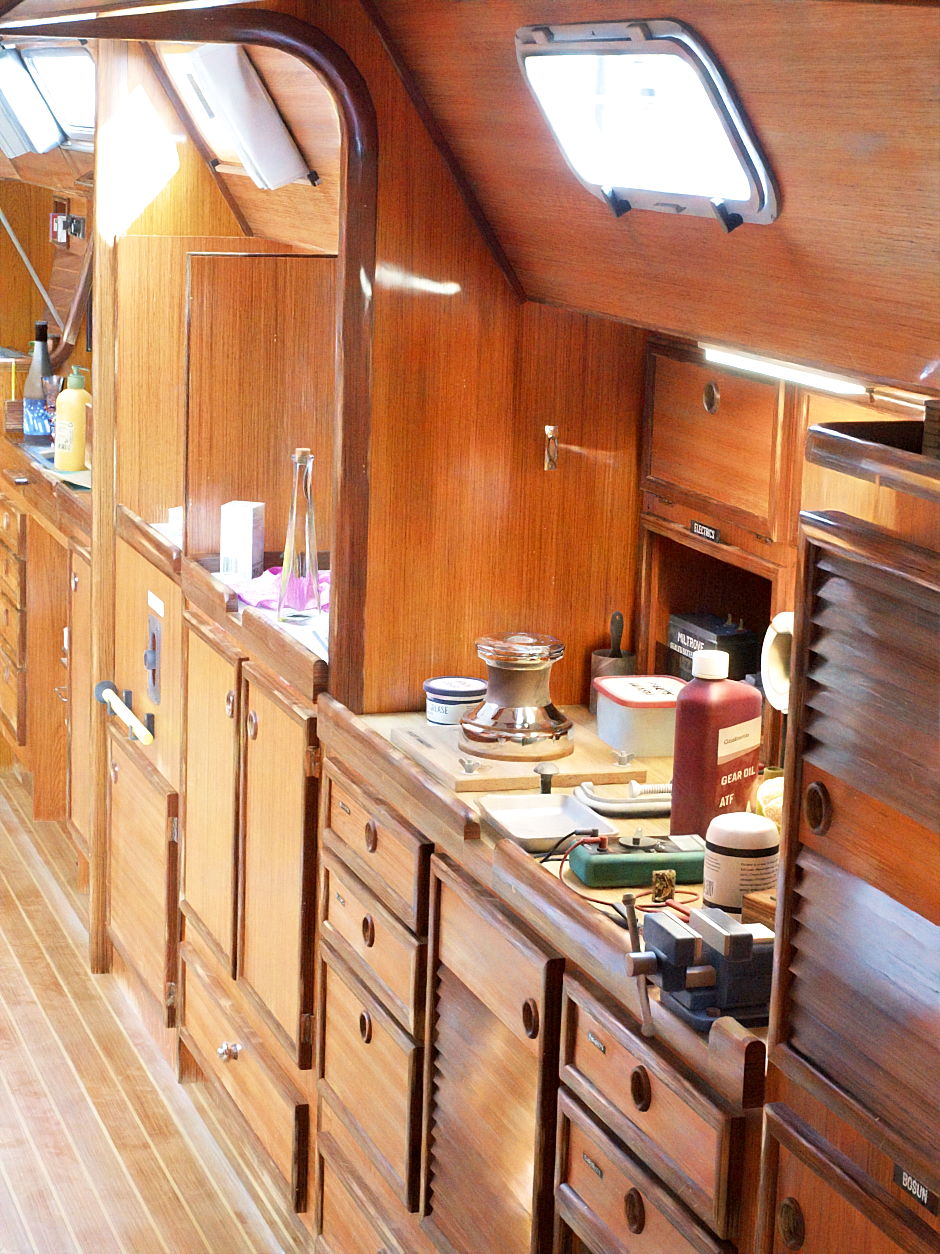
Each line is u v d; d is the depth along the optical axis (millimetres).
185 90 4754
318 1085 3610
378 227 3452
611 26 2674
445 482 3552
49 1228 3954
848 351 2623
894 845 2018
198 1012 4336
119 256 4841
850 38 2216
